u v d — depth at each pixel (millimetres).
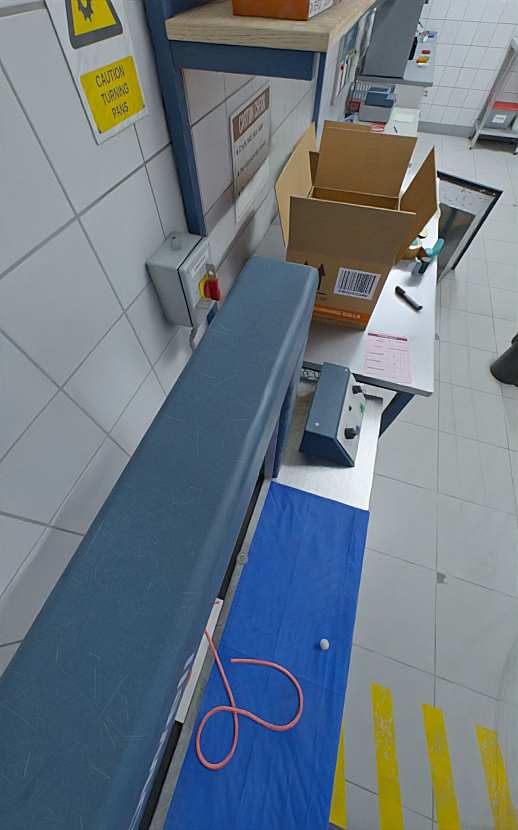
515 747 1085
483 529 1477
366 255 779
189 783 517
